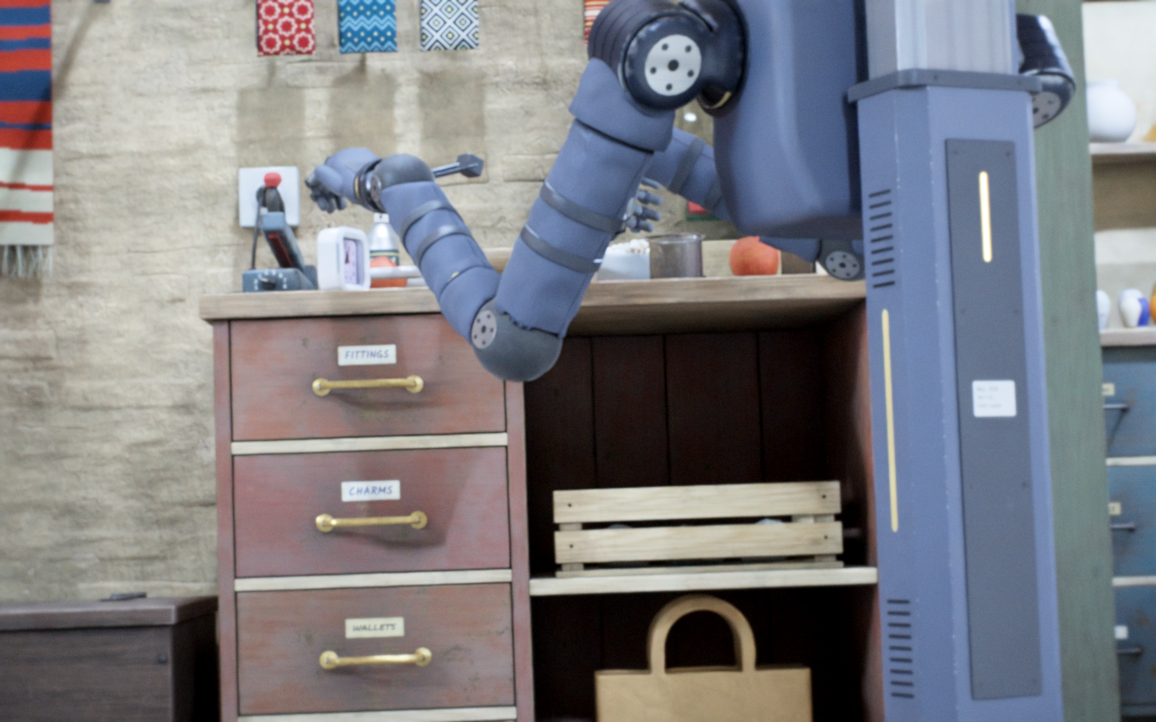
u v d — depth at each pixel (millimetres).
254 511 2880
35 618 2847
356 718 2862
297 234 3424
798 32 2302
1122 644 4689
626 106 2326
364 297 2887
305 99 3443
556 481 3360
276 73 3449
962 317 2209
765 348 3379
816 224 2368
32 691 2852
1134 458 4719
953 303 2208
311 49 3377
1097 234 5359
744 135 2356
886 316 2238
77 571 3388
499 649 2870
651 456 3365
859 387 2991
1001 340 2226
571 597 3348
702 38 2329
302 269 3226
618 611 3347
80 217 3430
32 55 3422
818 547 2944
